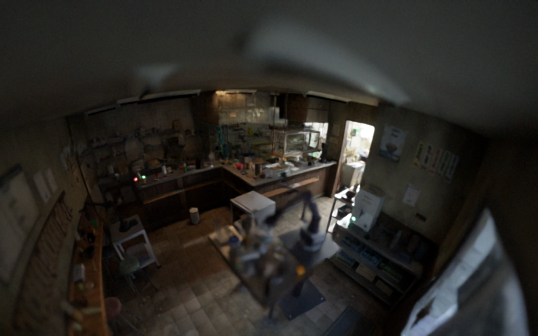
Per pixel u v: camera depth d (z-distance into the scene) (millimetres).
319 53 391
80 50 188
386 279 2044
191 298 2255
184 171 3237
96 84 553
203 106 3471
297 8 193
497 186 620
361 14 171
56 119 1366
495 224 548
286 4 183
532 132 200
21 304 428
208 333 1884
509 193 448
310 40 328
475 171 1207
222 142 3565
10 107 221
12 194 567
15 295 415
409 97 848
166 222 3551
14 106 240
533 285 150
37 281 657
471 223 930
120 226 2100
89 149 2465
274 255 1739
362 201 2211
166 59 481
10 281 405
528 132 226
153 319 1914
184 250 2978
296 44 341
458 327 524
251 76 1149
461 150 1277
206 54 496
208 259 2859
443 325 600
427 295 1234
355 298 2329
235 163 3728
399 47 247
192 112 4354
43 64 150
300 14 213
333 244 1876
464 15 65
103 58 290
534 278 155
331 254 1756
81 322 928
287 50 364
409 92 698
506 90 145
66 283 1066
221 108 3047
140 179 2852
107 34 179
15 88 148
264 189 3335
